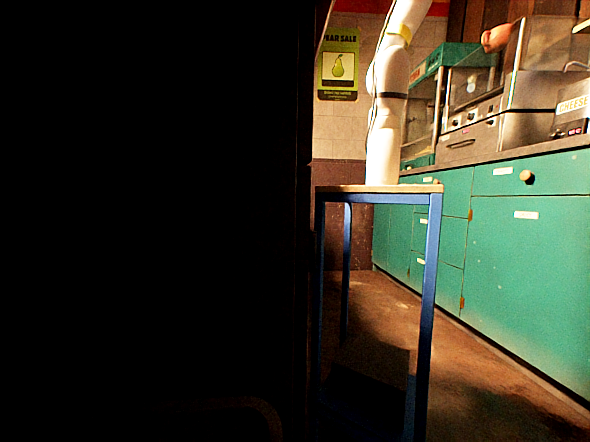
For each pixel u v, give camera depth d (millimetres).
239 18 241
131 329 267
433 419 863
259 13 242
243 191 260
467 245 1317
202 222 260
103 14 232
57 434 220
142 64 239
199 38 240
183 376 278
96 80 237
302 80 263
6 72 232
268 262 271
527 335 1030
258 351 282
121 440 225
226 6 239
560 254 921
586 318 855
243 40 244
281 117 255
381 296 1911
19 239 248
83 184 247
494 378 1073
